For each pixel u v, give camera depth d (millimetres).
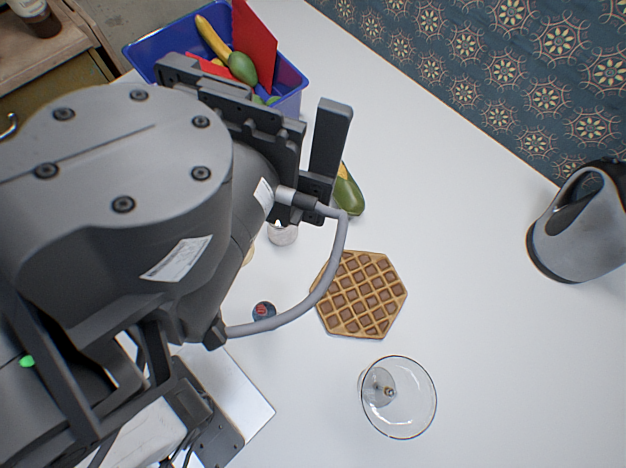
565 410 599
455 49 726
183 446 444
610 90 568
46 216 80
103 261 95
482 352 632
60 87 895
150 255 97
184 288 124
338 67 882
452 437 582
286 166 199
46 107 97
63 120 96
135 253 94
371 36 875
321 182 225
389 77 873
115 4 1366
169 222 88
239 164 187
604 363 628
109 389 134
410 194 751
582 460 572
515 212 738
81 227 81
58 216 80
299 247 702
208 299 156
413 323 650
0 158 85
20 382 115
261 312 501
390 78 871
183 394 469
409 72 861
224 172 98
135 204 86
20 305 108
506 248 708
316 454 570
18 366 117
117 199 86
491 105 751
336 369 618
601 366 627
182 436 424
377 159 782
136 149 96
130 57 727
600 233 556
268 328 181
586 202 578
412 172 771
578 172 609
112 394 126
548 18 565
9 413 108
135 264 99
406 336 641
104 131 97
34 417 110
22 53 812
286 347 631
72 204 83
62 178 86
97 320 110
